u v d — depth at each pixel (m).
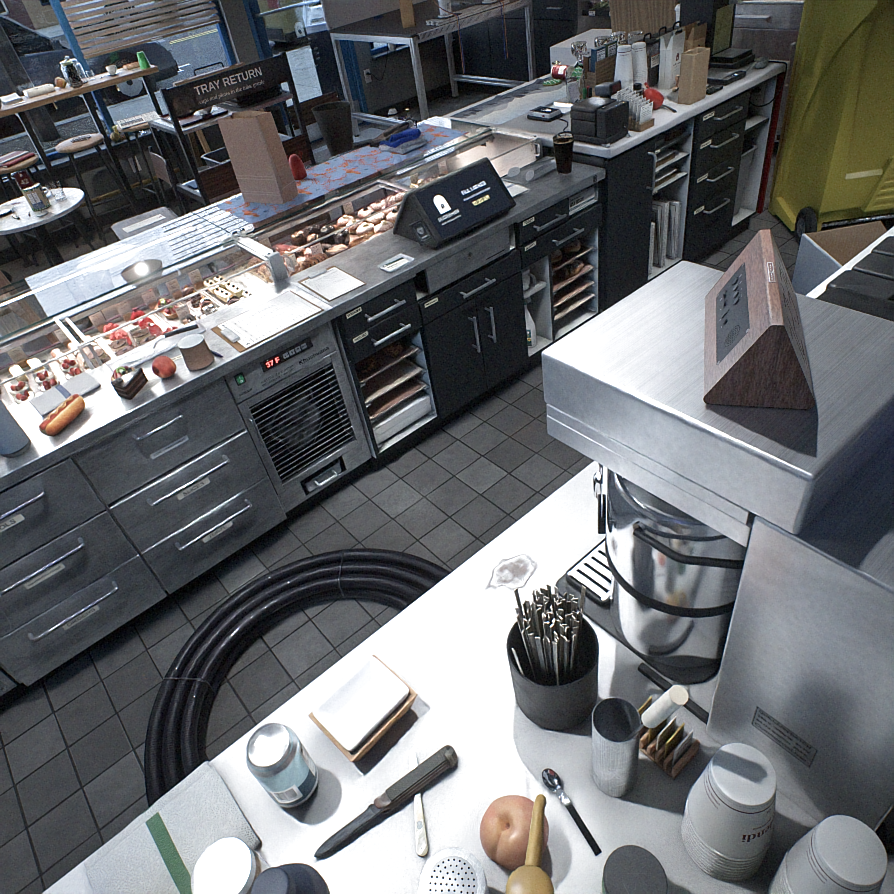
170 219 4.078
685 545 0.756
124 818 1.820
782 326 0.538
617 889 0.688
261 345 2.063
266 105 3.929
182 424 2.022
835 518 0.580
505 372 2.906
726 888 0.738
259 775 0.800
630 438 0.671
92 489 1.933
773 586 0.622
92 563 2.017
